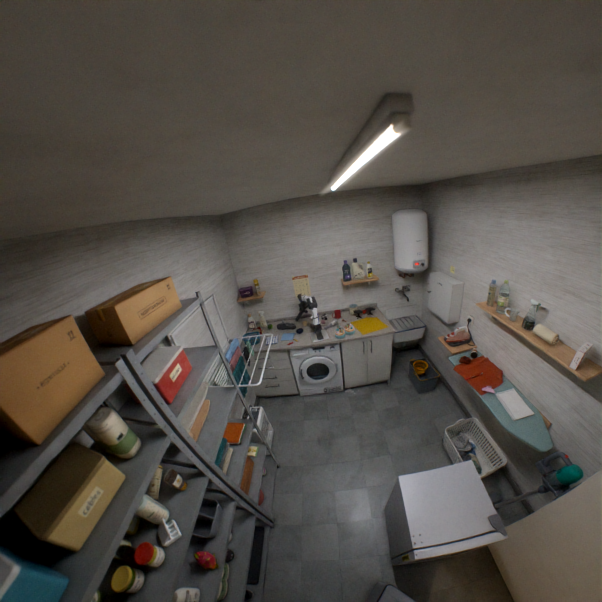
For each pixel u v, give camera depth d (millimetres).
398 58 196
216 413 1148
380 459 1693
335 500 1407
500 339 1359
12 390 223
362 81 264
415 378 2400
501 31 111
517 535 528
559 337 797
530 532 469
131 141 291
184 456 864
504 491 991
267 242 2595
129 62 126
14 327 389
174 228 1506
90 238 750
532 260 964
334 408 2441
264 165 770
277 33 147
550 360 859
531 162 724
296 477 1681
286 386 2629
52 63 83
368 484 1486
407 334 2673
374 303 2880
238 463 1146
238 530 943
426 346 2852
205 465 815
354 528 1145
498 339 1383
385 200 2346
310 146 626
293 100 318
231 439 1288
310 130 486
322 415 2374
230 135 424
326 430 2161
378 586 646
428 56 182
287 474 1722
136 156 359
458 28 123
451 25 121
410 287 2772
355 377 2549
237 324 2599
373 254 2617
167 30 108
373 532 1082
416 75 234
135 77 151
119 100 176
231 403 1220
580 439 581
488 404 1111
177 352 931
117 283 920
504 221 1146
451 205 1757
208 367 1057
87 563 210
